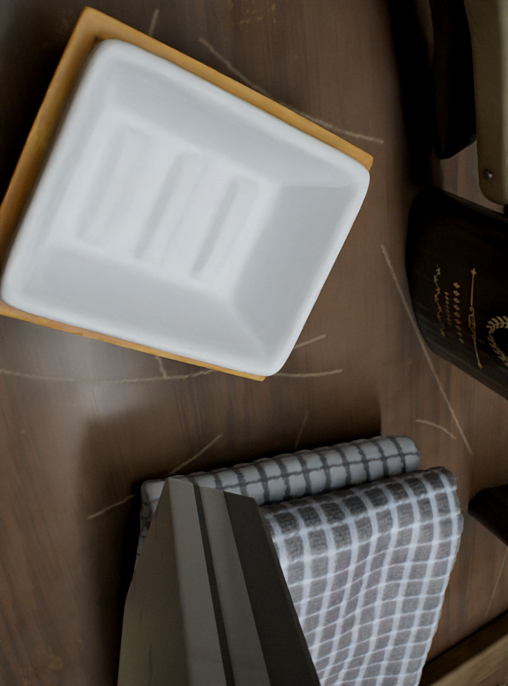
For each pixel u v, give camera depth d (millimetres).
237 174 285
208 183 282
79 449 329
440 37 294
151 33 271
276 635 68
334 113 322
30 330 296
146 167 268
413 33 325
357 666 384
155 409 340
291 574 325
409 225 369
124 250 277
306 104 314
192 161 272
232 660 62
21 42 250
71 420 321
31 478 323
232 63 291
